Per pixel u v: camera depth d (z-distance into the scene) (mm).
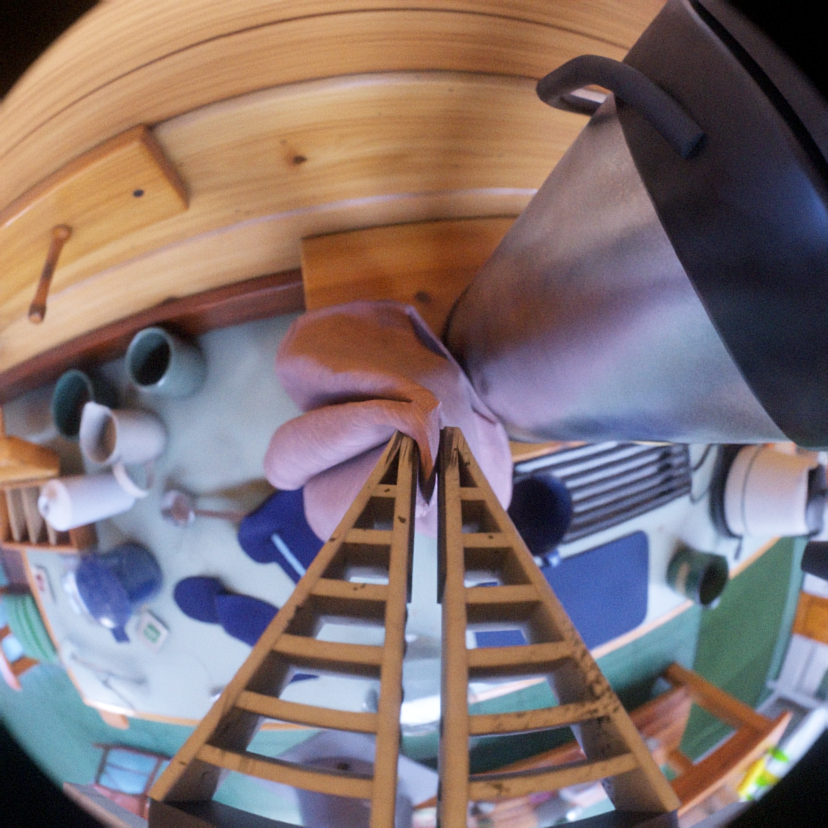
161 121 127
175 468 413
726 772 533
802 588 1653
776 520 370
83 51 52
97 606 290
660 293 77
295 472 195
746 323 54
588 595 462
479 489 82
